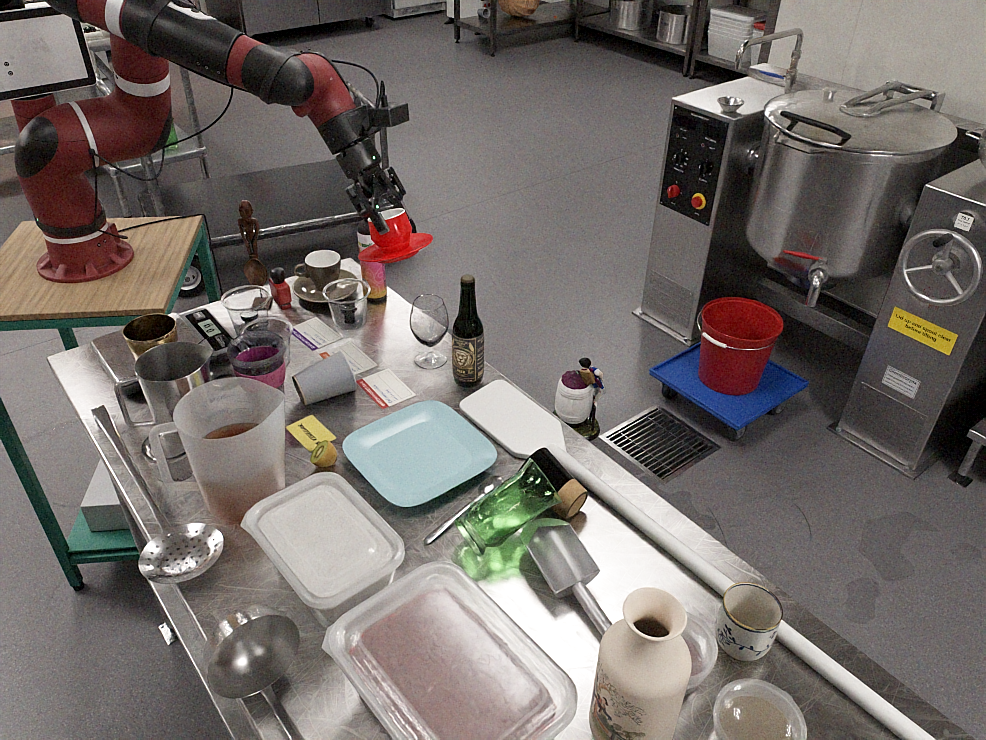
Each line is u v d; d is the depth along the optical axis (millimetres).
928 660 2084
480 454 1367
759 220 2664
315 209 3543
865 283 3241
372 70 6222
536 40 7008
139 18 1278
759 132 2827
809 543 2399
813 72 3093
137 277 1826
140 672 2025
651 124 5325
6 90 1597
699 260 3049
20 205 4193
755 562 2337
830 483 2606
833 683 1026
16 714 1931
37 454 2666
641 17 6542
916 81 2806
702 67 6408
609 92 5862
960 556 2367
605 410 2893
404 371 1572
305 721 987
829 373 3094
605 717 883
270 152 4836
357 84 5933
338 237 3954
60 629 2123
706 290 3125
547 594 1145
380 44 6832
